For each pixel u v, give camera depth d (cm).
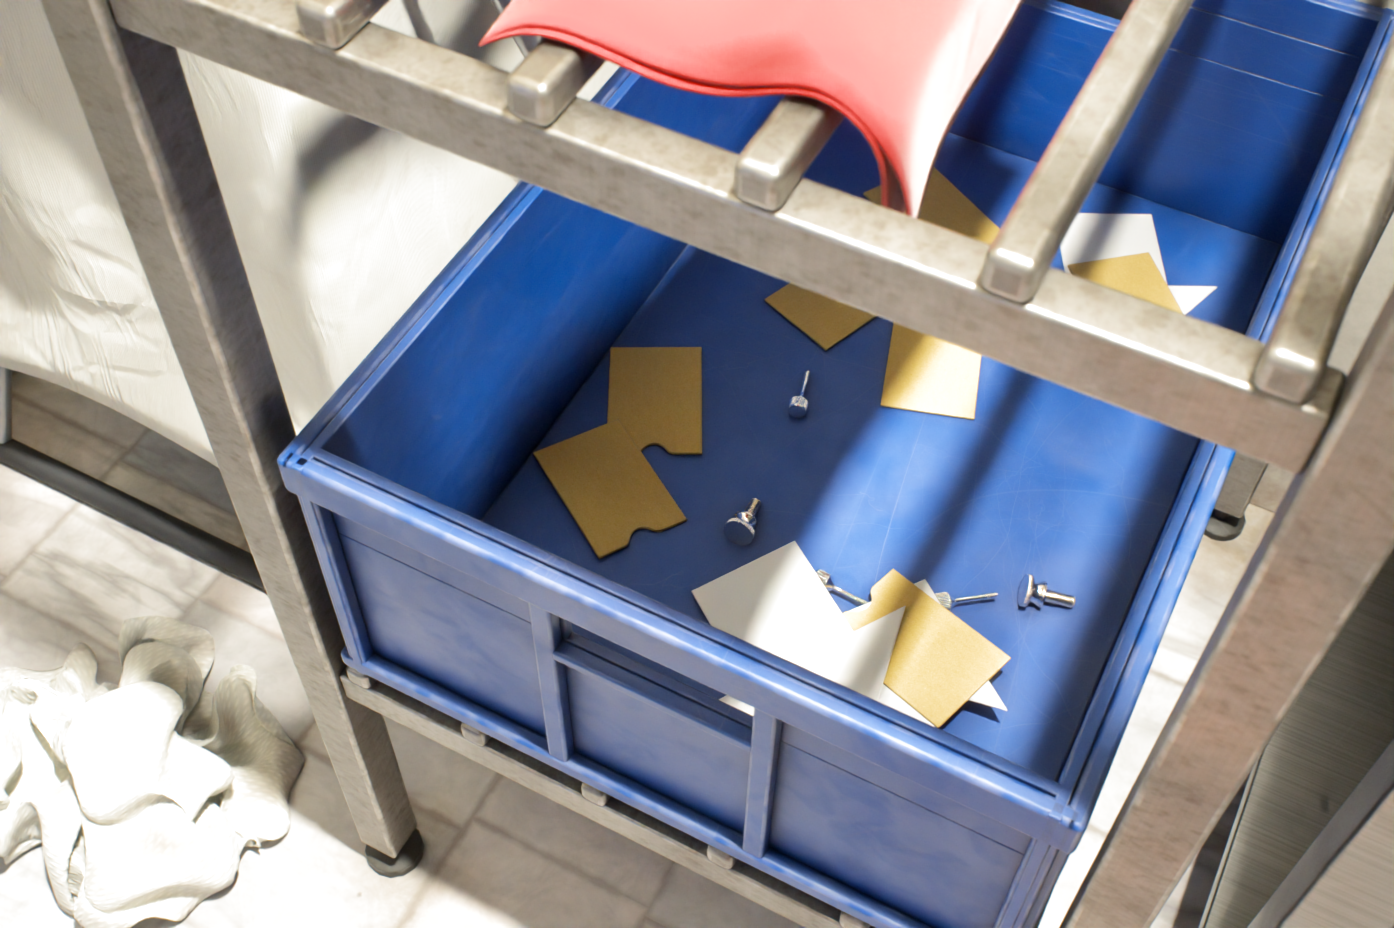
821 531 94.1
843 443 98.3
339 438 75.1
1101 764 64.4
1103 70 47.8
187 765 110.9
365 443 77.6
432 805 116.5
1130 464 97.6
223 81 79.3
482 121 49.2
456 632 80.2
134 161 59.9
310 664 90.3
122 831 108.9
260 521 78.9
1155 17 49.4
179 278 64.8
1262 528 133.2
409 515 71.5
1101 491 96.3
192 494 133.7
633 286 102.8
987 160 114.7
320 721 96.7
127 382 111.2
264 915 111.2
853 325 104.2
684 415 99.1
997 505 95.5
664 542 93.5
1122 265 107.9
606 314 100.3
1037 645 89.5
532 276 87.9
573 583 69.4
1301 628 47.3
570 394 100.0
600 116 48.6
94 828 108.2
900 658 87.3
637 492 95.4
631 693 73.4
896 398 100.4
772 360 102.5
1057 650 89.3
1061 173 44.9
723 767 76.6
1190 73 103.6
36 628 125.4
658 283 106.7
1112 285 106.7
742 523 92.2
